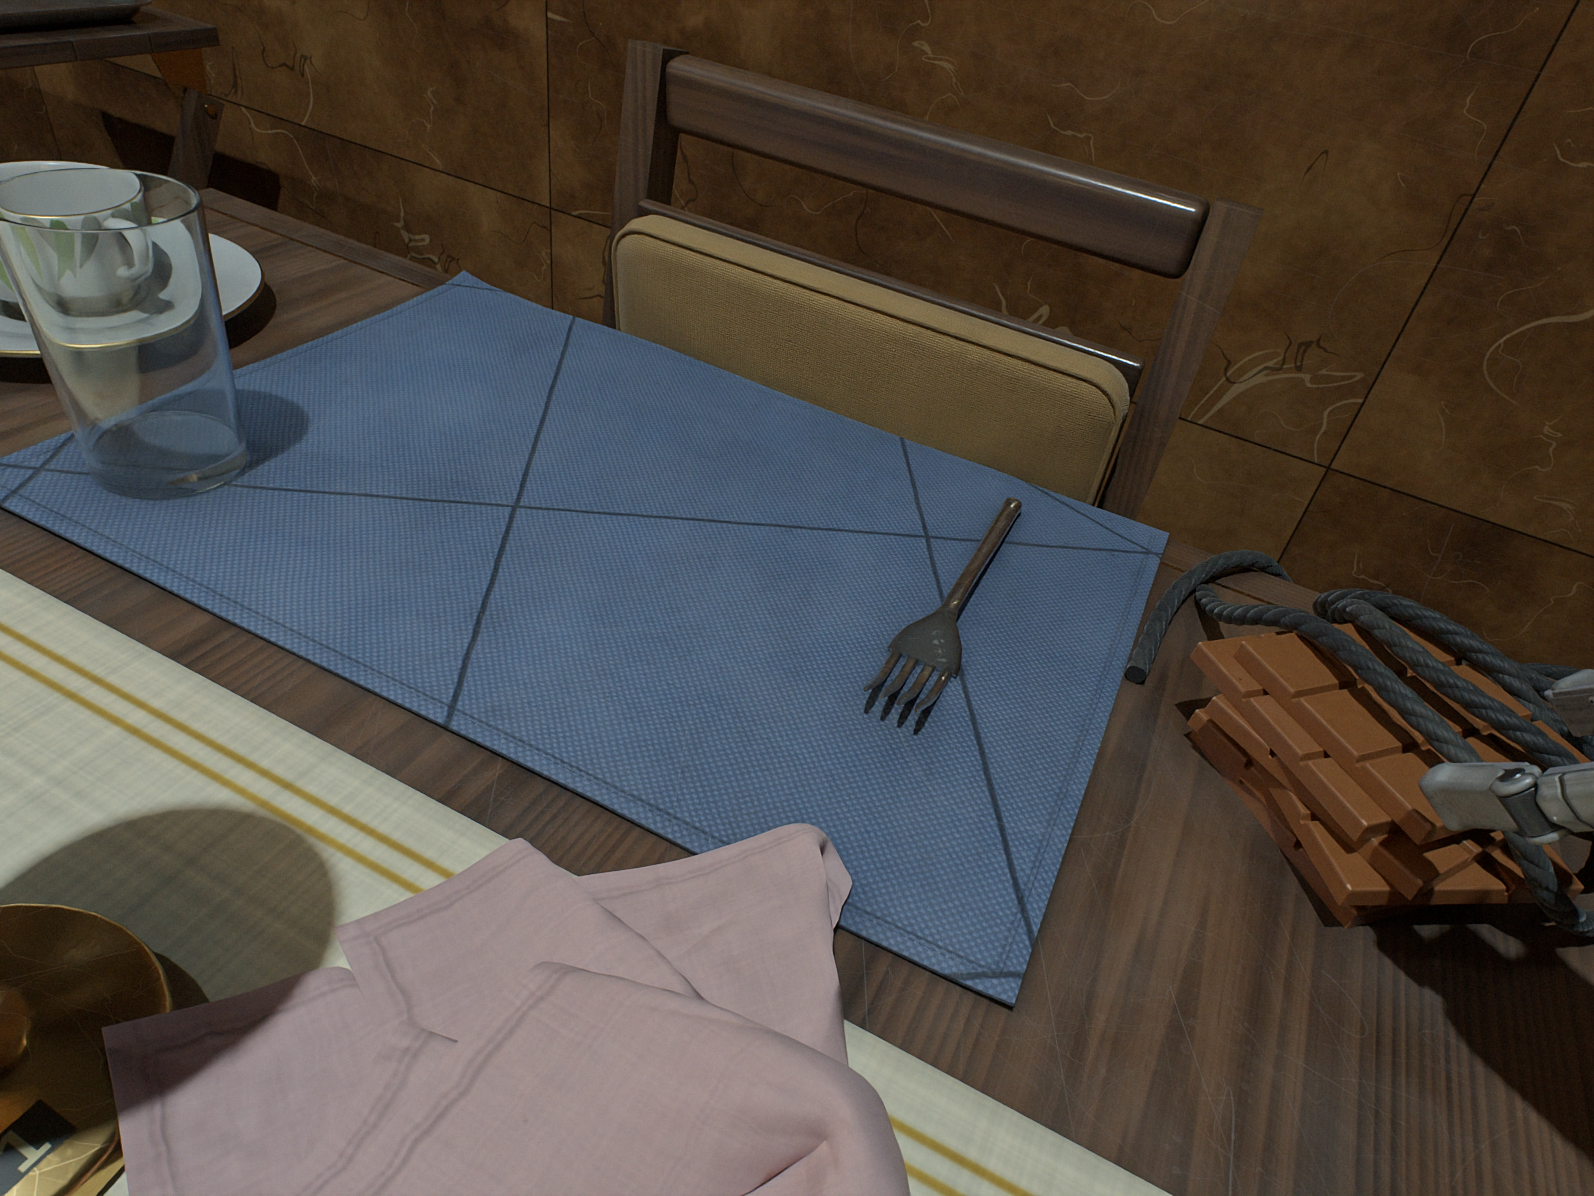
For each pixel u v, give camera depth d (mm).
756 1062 229
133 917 272
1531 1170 276
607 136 1090
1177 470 1007
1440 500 914
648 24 1005
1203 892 335
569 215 1164
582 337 581
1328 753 337
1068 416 582
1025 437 602
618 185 688
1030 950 303
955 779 354
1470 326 834
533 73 1089
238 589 375
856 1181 211
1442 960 328
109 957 249
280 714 335
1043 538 488
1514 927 343
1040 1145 260
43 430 438
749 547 445
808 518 471
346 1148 230
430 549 411
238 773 312
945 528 482
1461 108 763
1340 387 902
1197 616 460
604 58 1045
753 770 343
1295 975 314
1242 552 488
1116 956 310
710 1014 242
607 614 396
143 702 328
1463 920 342
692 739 350
